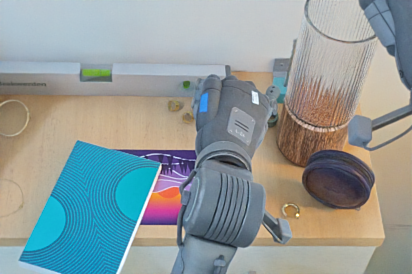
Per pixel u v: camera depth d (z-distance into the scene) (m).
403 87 1.344
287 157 1.192
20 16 1.181
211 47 1.249
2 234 1.093
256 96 1.007
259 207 0.861
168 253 1.146
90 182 1.132
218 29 1.218
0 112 1.212
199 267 0.884
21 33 1.209
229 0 1.172
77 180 1.133
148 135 1.206
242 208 0.856
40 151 1.176
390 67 1.302
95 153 1.161
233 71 1.295
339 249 1.157
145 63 1.272
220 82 0.997
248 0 1.174
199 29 1.217
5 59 1.252
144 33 1.219
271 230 0.961
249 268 1.192
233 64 1.282
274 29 1.223
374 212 1.154
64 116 1.216
